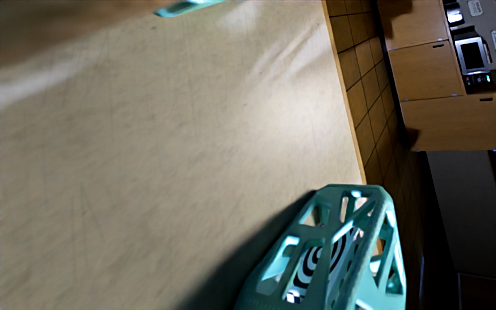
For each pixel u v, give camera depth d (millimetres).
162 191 100
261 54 168
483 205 2252
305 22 229
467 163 2314
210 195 117
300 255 128
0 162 69
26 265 68
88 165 83
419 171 2316
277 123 167
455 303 2321
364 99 1540
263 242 136
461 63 1886
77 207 79
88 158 84
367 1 2106
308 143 191
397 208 1603
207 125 123
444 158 2398
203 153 118
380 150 1577
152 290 90
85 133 85
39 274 70
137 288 87
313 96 212
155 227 95
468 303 2053
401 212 1650
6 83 73
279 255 138
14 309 65
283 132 170
